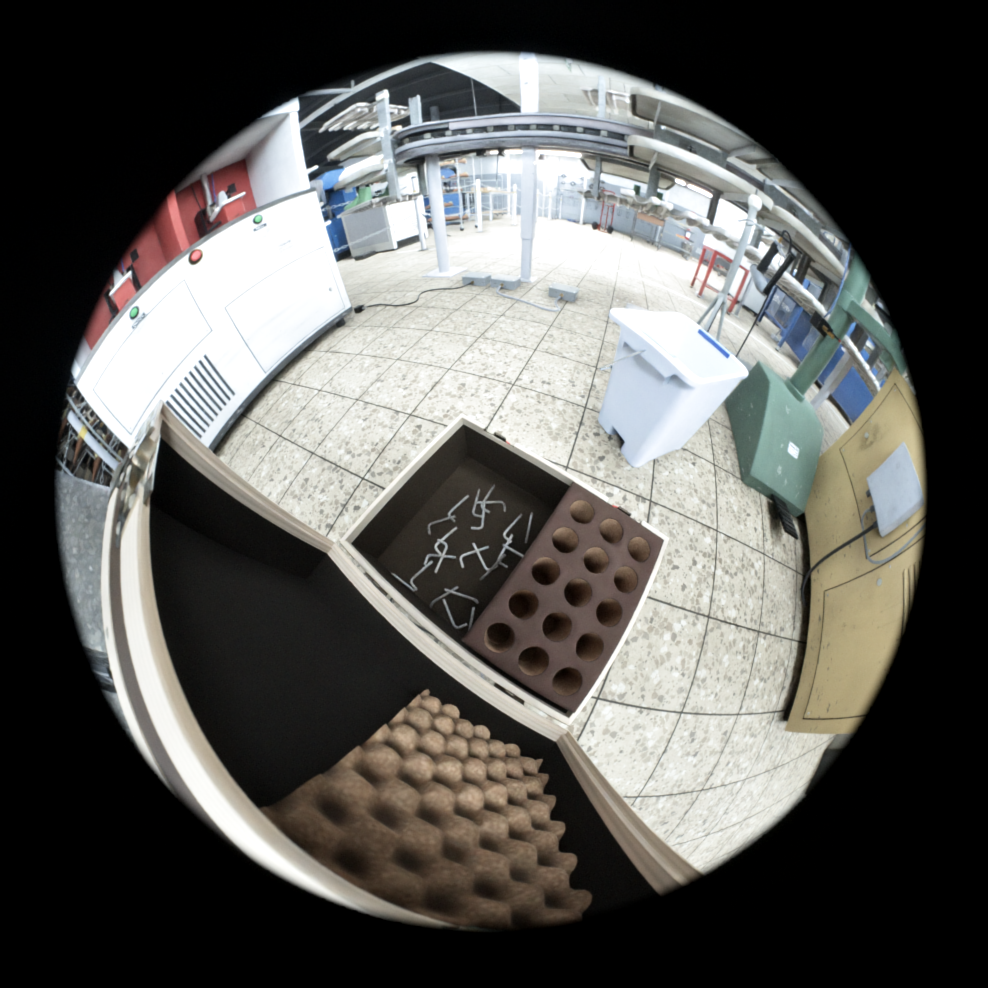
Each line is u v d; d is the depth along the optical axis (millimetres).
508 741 250
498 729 260
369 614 338
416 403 782
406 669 302
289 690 127
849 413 861
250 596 184
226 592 149
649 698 381
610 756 324
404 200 1037
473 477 628
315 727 112
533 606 395
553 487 515
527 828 87
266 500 245
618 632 322
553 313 1083
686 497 604
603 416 692
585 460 664
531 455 480
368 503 621
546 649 318
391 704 226
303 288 769
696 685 373
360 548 462
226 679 79
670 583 501
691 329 488
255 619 164
